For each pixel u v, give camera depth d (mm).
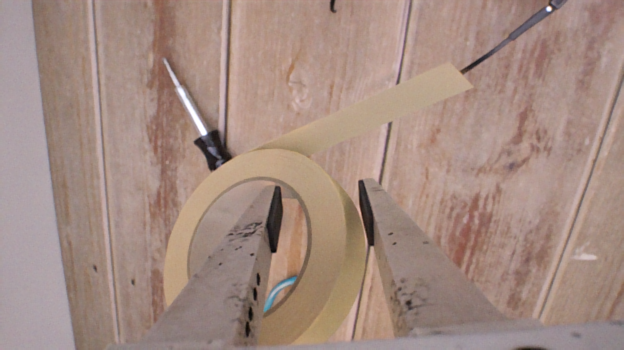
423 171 375
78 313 608
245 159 181
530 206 353
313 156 406
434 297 89
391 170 385
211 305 92
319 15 364
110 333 596
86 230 547
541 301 374
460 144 357
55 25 463
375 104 168
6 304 509
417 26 341
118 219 520
